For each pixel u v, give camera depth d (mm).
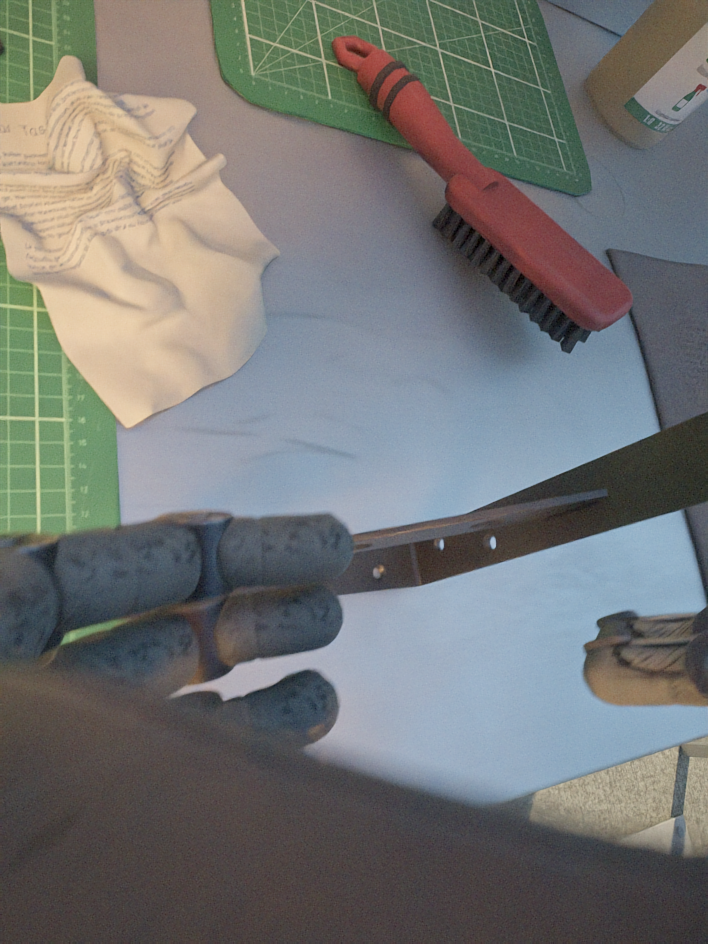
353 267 357
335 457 312
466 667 308
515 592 336
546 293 355
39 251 267
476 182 372
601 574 369
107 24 332
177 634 112
